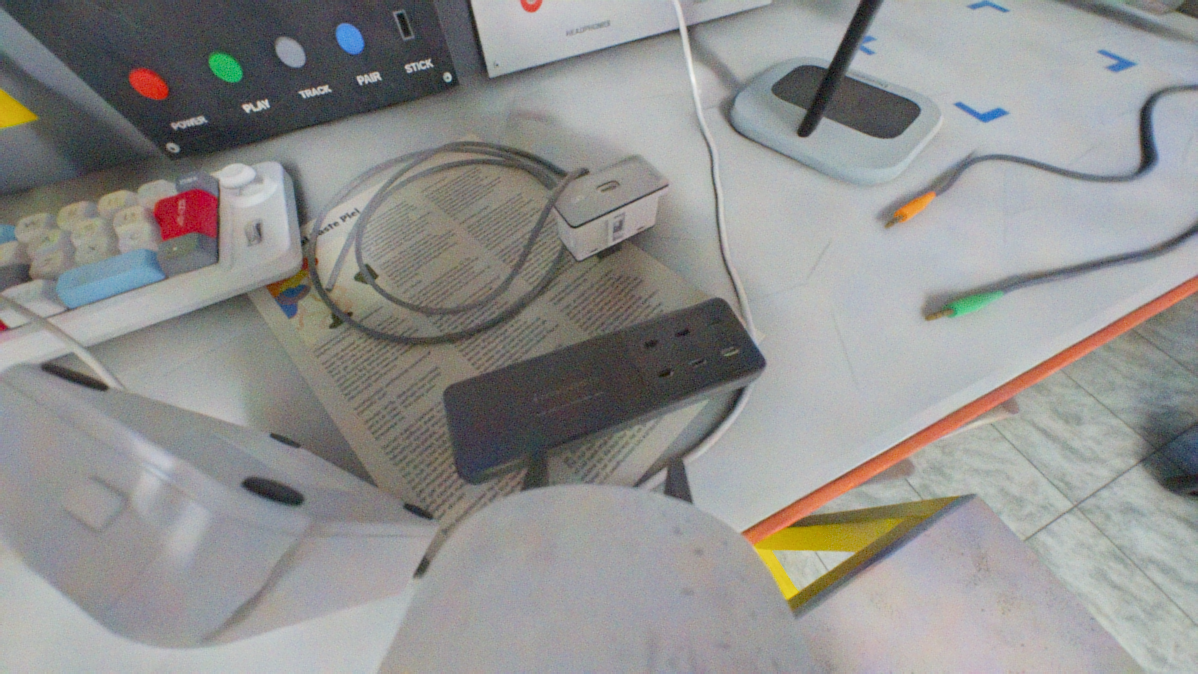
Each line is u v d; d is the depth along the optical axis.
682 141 0.264
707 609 0.054
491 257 0.216
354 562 0.096
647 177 0.183
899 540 0.309
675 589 0.055
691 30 0.342
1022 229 0.216
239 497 0.070
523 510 0.071
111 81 0.215
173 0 0.201
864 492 0.978
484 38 0.273
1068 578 0.878
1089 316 0.188
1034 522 0.935
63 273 0.179
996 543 0.297
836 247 0.214
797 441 0.162
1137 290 0.194
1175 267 0.201
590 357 0.163
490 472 0.143
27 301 0.171
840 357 0.180
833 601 0.282
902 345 0.183
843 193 0.235
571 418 0.150
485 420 0.150
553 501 0.071
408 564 0.124
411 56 0.263
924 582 0.286
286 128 0.266
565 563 0.058
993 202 0.227
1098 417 1.056
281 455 0.123
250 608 0.071
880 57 0.311
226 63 0.225
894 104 0.261
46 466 0.073
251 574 0.070
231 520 0.068
